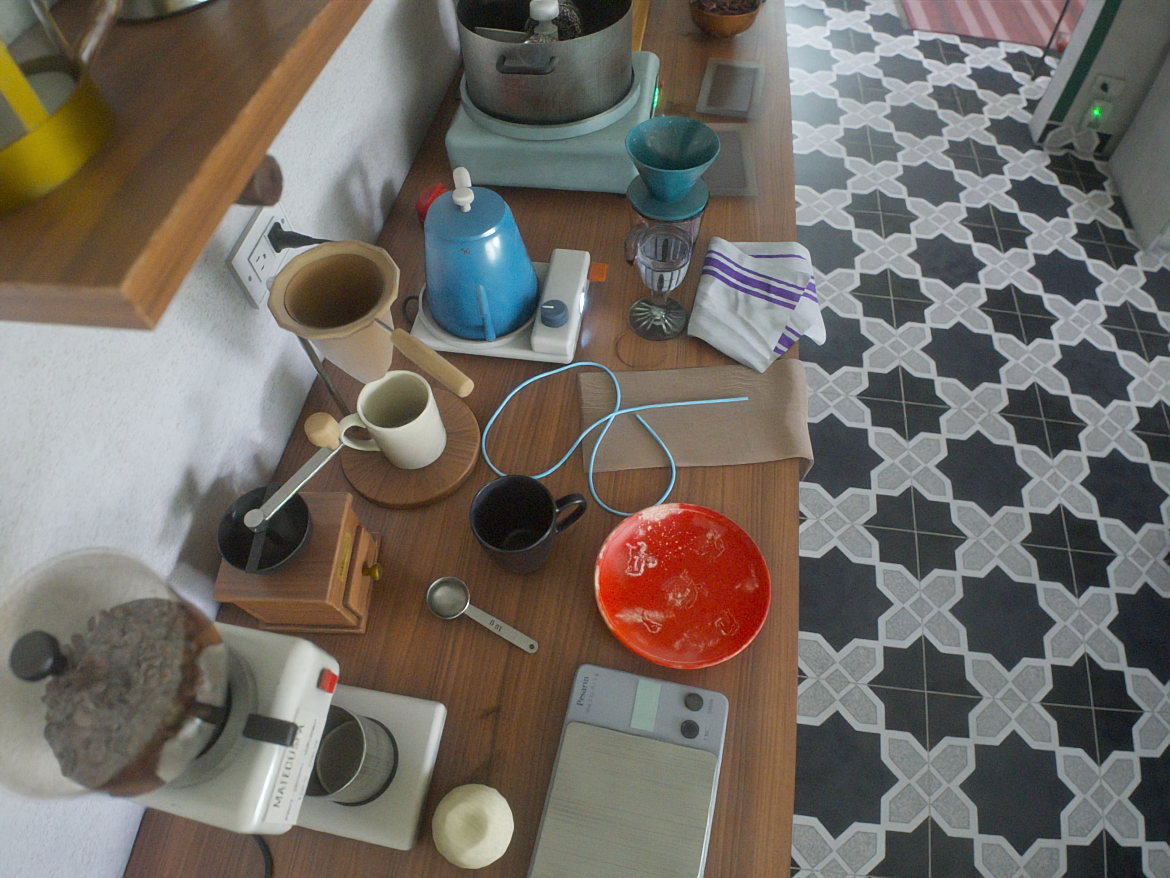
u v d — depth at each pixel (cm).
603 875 56.4
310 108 77.8
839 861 132.6
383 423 79.3
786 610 69.7
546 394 85.1
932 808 136.2
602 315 91.2
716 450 79.3
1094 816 131.9
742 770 62.2
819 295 209.3
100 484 54.1
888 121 254.1
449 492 78.2
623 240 98.2
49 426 48.1
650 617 69.0
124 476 56.8
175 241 27.6
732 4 124.1
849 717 147.0
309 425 59.4
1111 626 152.5
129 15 36.7
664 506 73.2
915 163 240.5
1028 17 297.9
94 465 53.2
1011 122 252.9
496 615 71.0
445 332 88.0
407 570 74.1
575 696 64.7
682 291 92.6
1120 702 143.4
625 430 81.5
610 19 98.8
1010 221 223.4
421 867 59.4
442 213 77.5
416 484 77.9
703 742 62.0
